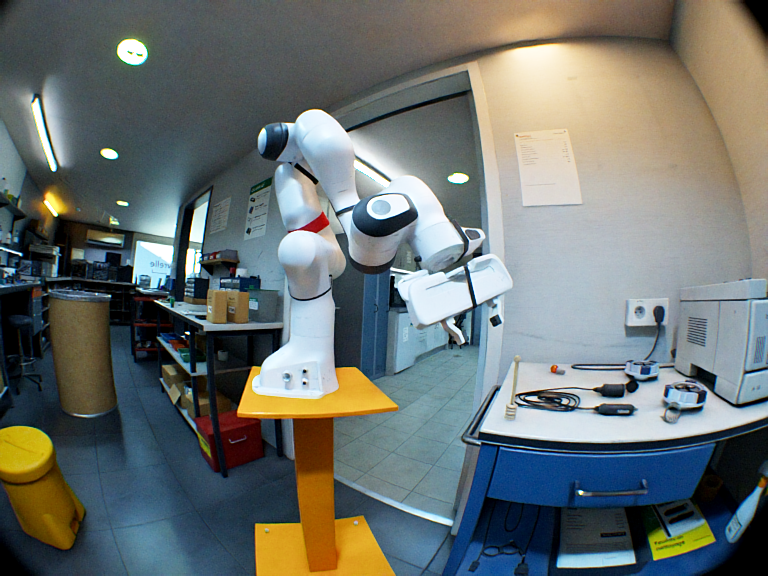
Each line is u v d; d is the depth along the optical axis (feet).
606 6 1.221
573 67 2.118
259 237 5.476
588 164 2.138
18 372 2.555
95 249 12.631
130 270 14.029
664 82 1.304
